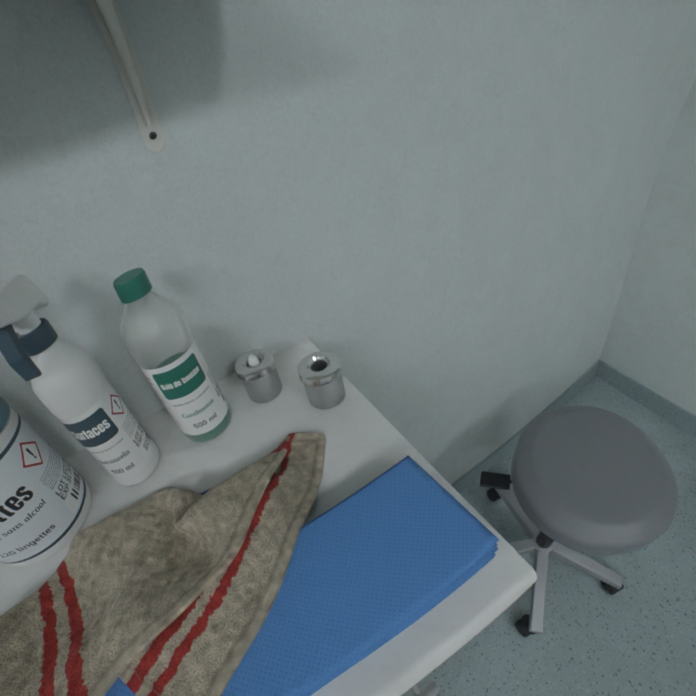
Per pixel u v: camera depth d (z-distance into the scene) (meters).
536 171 0.629
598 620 0.793
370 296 0.571
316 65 0.354
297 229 0.453
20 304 0.248
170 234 0.374
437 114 0.463
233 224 0.407
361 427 0.402
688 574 0.828
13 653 0.219
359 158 0.444
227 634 0.216
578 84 0.571
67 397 0.287
